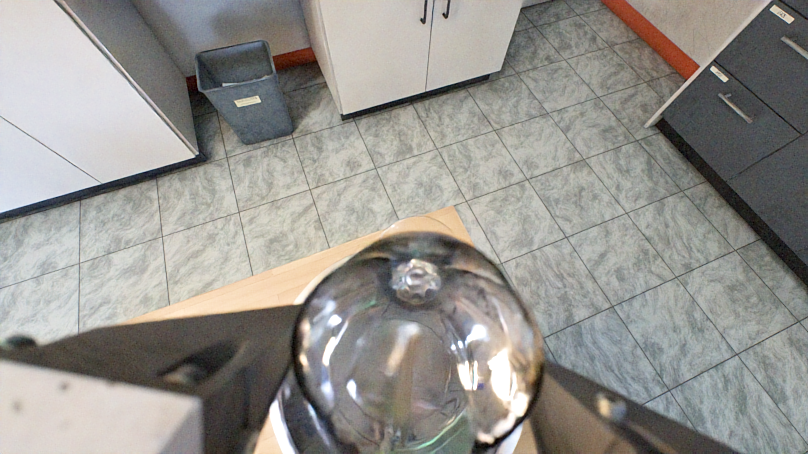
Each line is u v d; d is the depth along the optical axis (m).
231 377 0.053
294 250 1.384
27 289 1.297
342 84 1.418
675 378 1.192
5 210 1.321
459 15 1.346
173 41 1.515
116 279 1.319
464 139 1.653
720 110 1.372
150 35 1.403
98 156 1.273
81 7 0.949
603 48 1.967
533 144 1.646
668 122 1.585
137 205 1.465
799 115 1.159
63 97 1.053
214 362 0.062
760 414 1.146
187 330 0.068
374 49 1.331
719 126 1.395
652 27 1.933
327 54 1.293
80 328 1.237
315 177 1.543
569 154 1.622
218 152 1.597
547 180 1.554
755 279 1.358
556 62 1.908
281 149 1.610
